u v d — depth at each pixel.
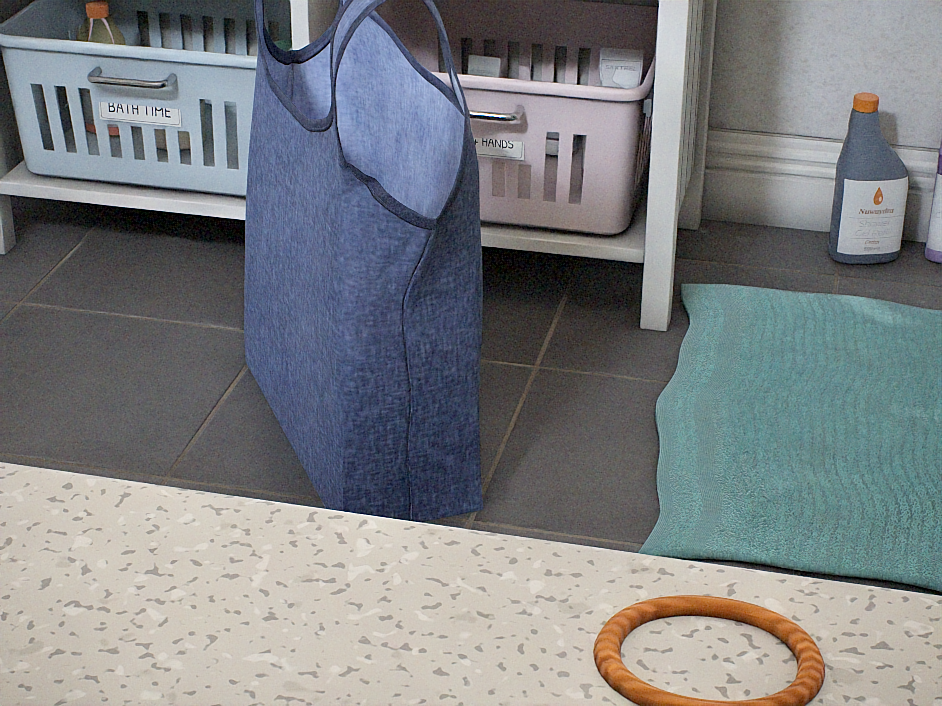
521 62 2.393
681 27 1.994
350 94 2.009
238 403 2.025
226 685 0.281
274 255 1.907
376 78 1.965
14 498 0.327
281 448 1.942
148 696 0.278
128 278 2.302
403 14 2.400
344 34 1.553
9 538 0.316
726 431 1.961
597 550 0.314
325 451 1.800
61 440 1.953
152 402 2.026
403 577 0.306
